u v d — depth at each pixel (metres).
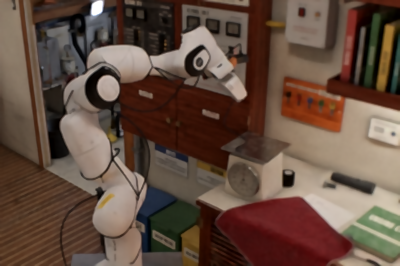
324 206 1.768
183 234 2.349
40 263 2.819
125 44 2.519
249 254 1.742
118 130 4.231
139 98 2.561
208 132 2.285
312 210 1.743
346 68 1.600
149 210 2.549
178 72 1.616
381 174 1.838
